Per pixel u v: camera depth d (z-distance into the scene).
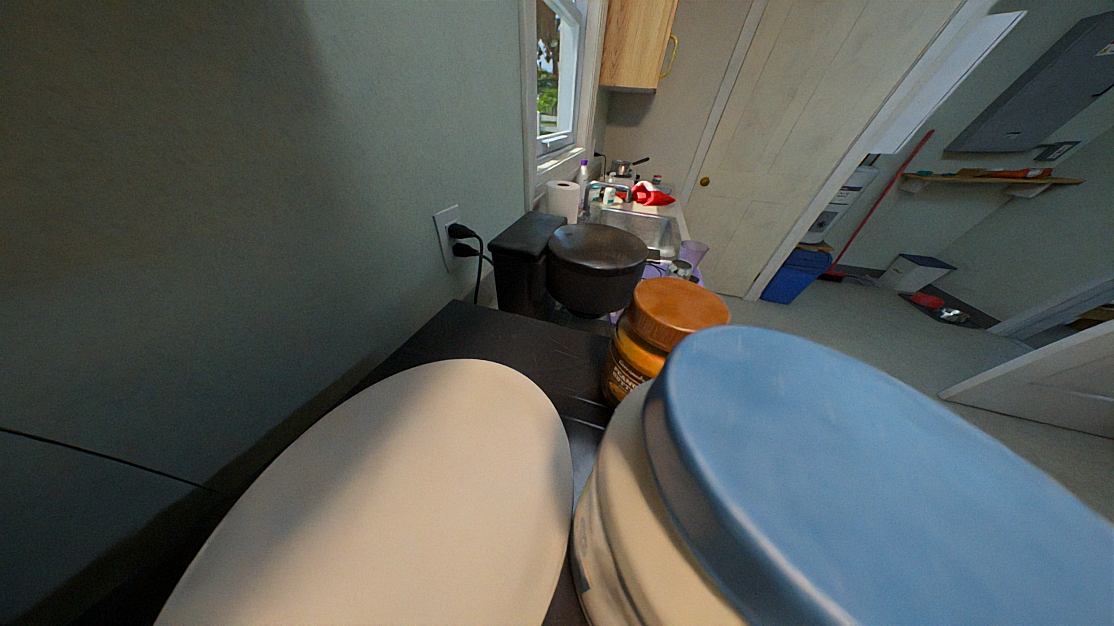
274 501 0.163
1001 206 2.450
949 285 2.587
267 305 0.259
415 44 0.348
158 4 0.189
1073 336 1.381
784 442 0.052
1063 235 2.142
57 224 0.173
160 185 0.197
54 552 0.205
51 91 0.167
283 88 0.241
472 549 0.155
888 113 1.570
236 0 0.214
